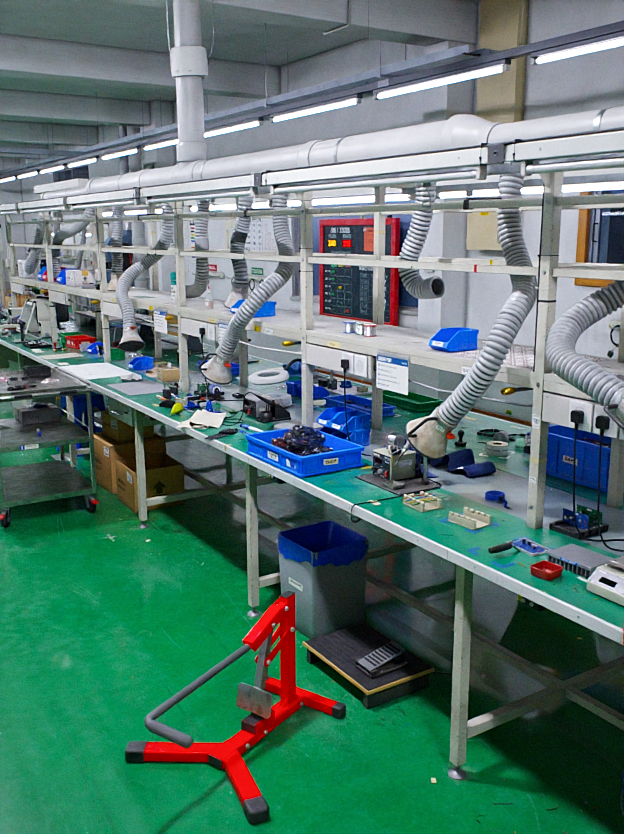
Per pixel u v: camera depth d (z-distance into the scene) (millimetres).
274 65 8766
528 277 2772
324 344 3630
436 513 2850
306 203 3627
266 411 4260
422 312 6910
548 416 2592
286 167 4048
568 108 5759
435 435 2850
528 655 3503
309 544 3858
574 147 2127
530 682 3294
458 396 2762
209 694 3214
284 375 3815
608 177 2945
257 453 3544
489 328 6654
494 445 3573
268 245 9443
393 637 3661
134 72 8009
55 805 2593
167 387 5153
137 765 2787
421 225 3371
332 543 3904
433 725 3009
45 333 7578
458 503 2954
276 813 2555
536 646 3579
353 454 3386
